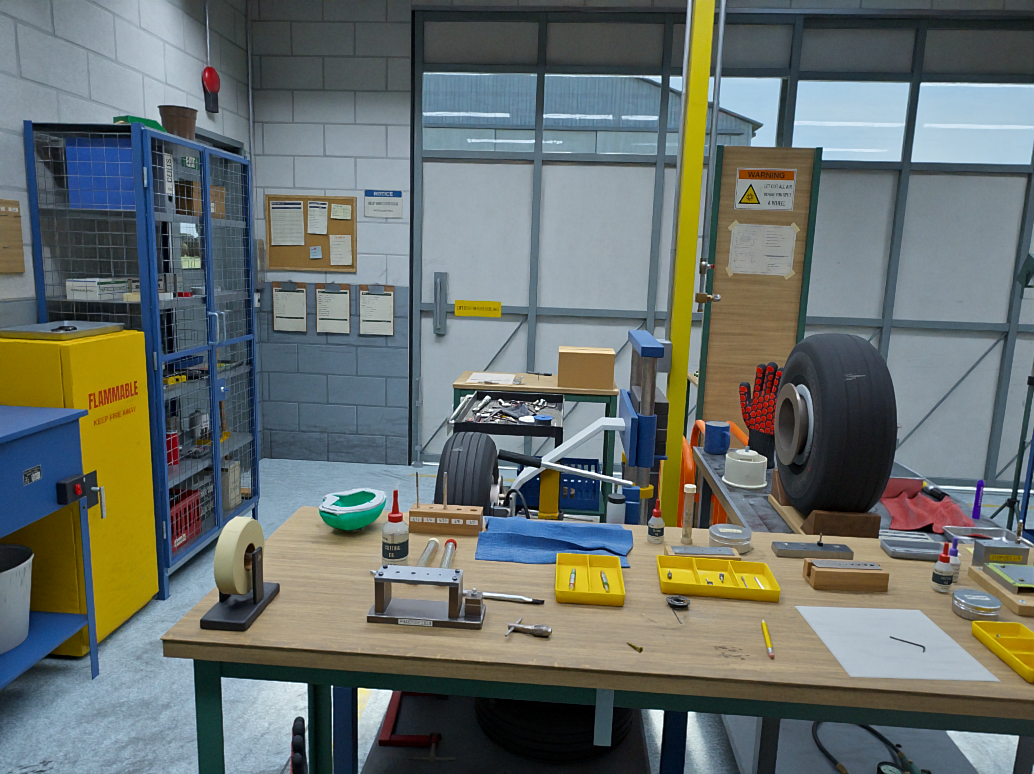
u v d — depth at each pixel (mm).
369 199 4649
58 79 2861
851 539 1464
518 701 1883
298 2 4481
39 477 2112
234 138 4367
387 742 1923
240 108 4427
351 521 1370
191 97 3857
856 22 4336
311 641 1019
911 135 4418
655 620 1109
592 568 1282
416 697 2143
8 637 2160
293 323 4810
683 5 4323
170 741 2119
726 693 967
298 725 1701
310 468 4803
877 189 4521
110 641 2641
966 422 4720
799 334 3274
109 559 2574
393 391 4854
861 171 4511
